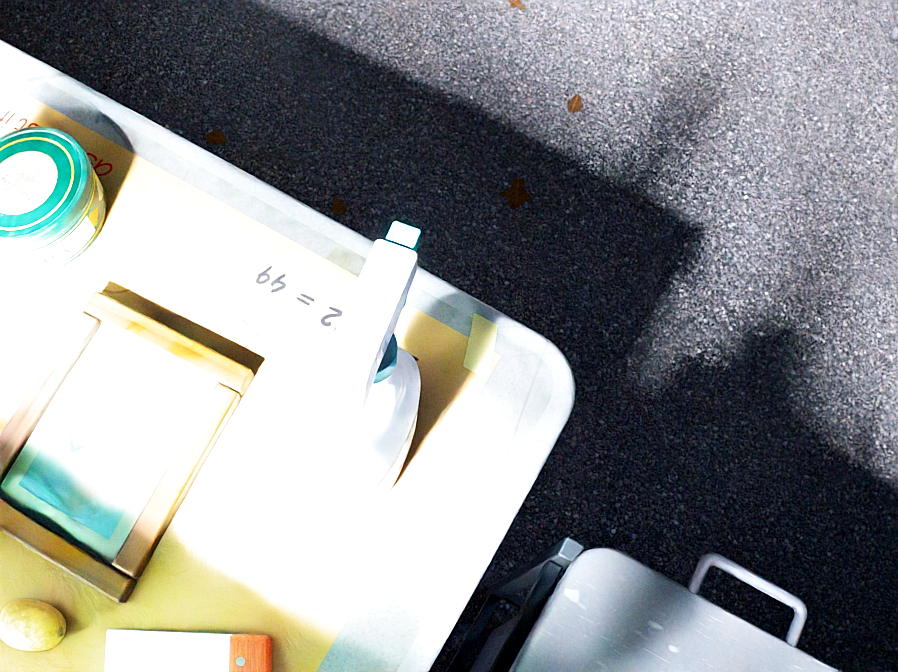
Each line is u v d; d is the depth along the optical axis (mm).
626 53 1821
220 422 622
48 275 675
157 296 677
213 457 626
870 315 1598
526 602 785
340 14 1790
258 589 589
